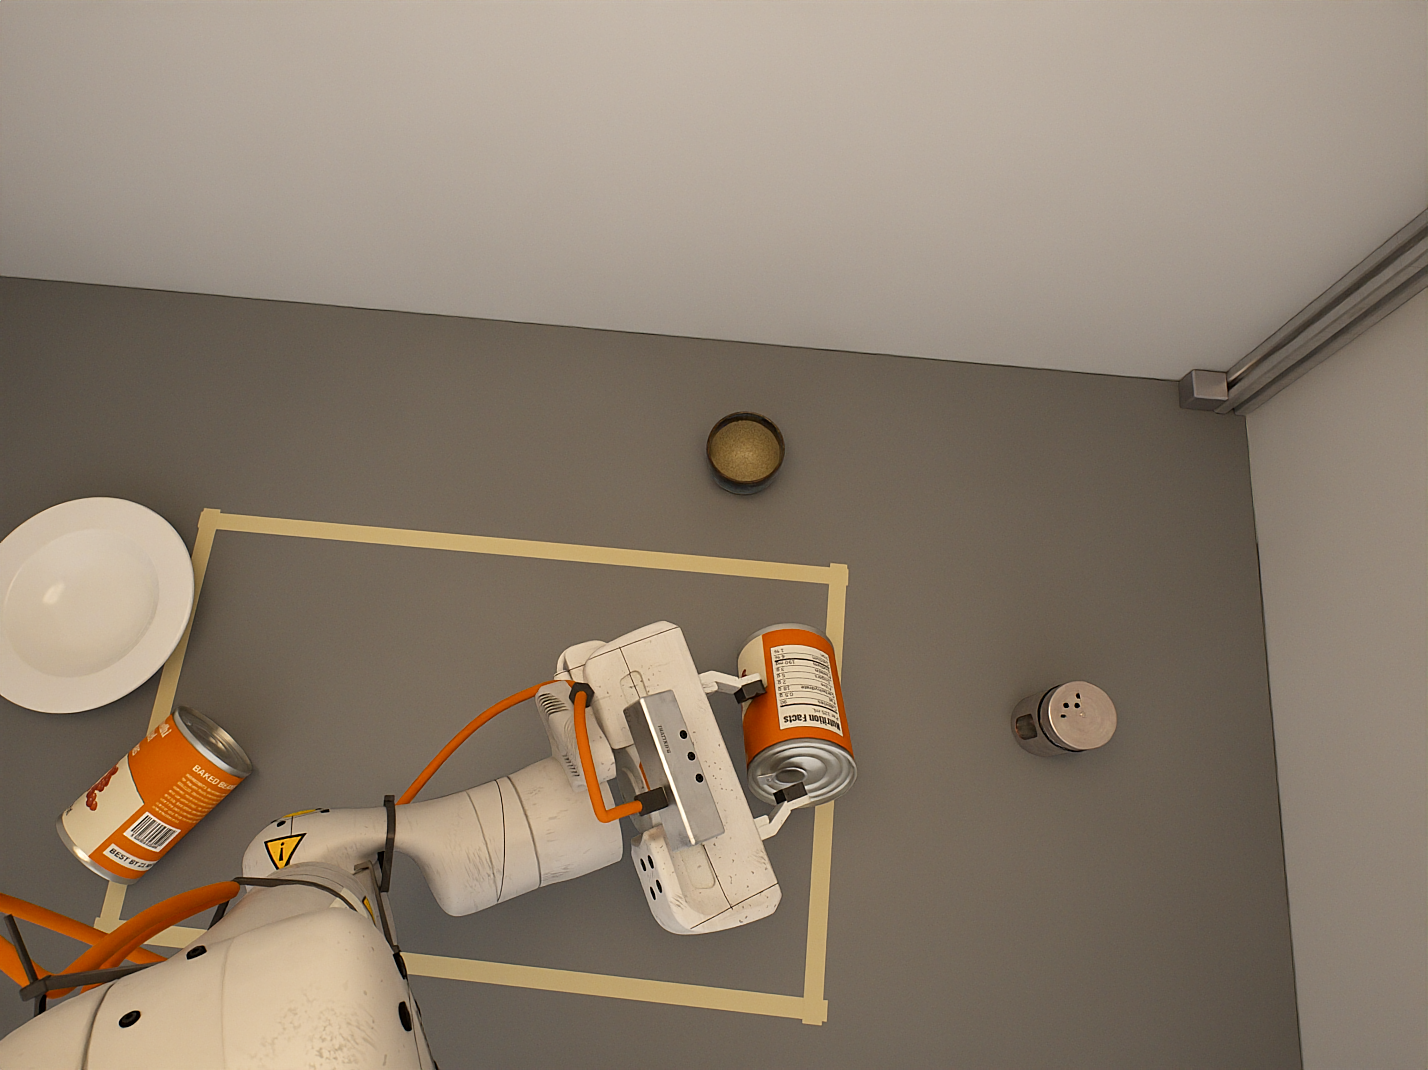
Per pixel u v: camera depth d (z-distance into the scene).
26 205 0.786
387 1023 0.242
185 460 0.851
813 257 0.750
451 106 0.625
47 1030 0.234
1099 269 0.729
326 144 0.675
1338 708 0.713
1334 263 0.695
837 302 0.810
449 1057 0.711
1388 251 0.661
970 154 0.622
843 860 0.755
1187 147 0.598
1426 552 0.641
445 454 0.855
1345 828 0.694
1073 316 0.796
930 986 0.729
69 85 0.641
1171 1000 0.727
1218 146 0.594
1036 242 0.705
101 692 0.750
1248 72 0.538
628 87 0.594
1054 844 0.760
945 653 0.805
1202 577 0.827
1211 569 0.829
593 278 0.811
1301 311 0.755
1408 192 0.617
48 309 0.894
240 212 0.766
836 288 0.790
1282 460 0.812
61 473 0.846
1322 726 0.729
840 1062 0.713
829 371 0.883
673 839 0.561
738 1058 0.713
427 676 0.795
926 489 0.849
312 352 0.884
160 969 0.252
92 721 0.782
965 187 0.654
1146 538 0.837
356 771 0.772
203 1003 0.234
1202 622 0.815
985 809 0.768
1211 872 0.755
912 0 0.513
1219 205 0.647
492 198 0.717
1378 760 0.667
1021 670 0.802
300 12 0.561
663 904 0.589
